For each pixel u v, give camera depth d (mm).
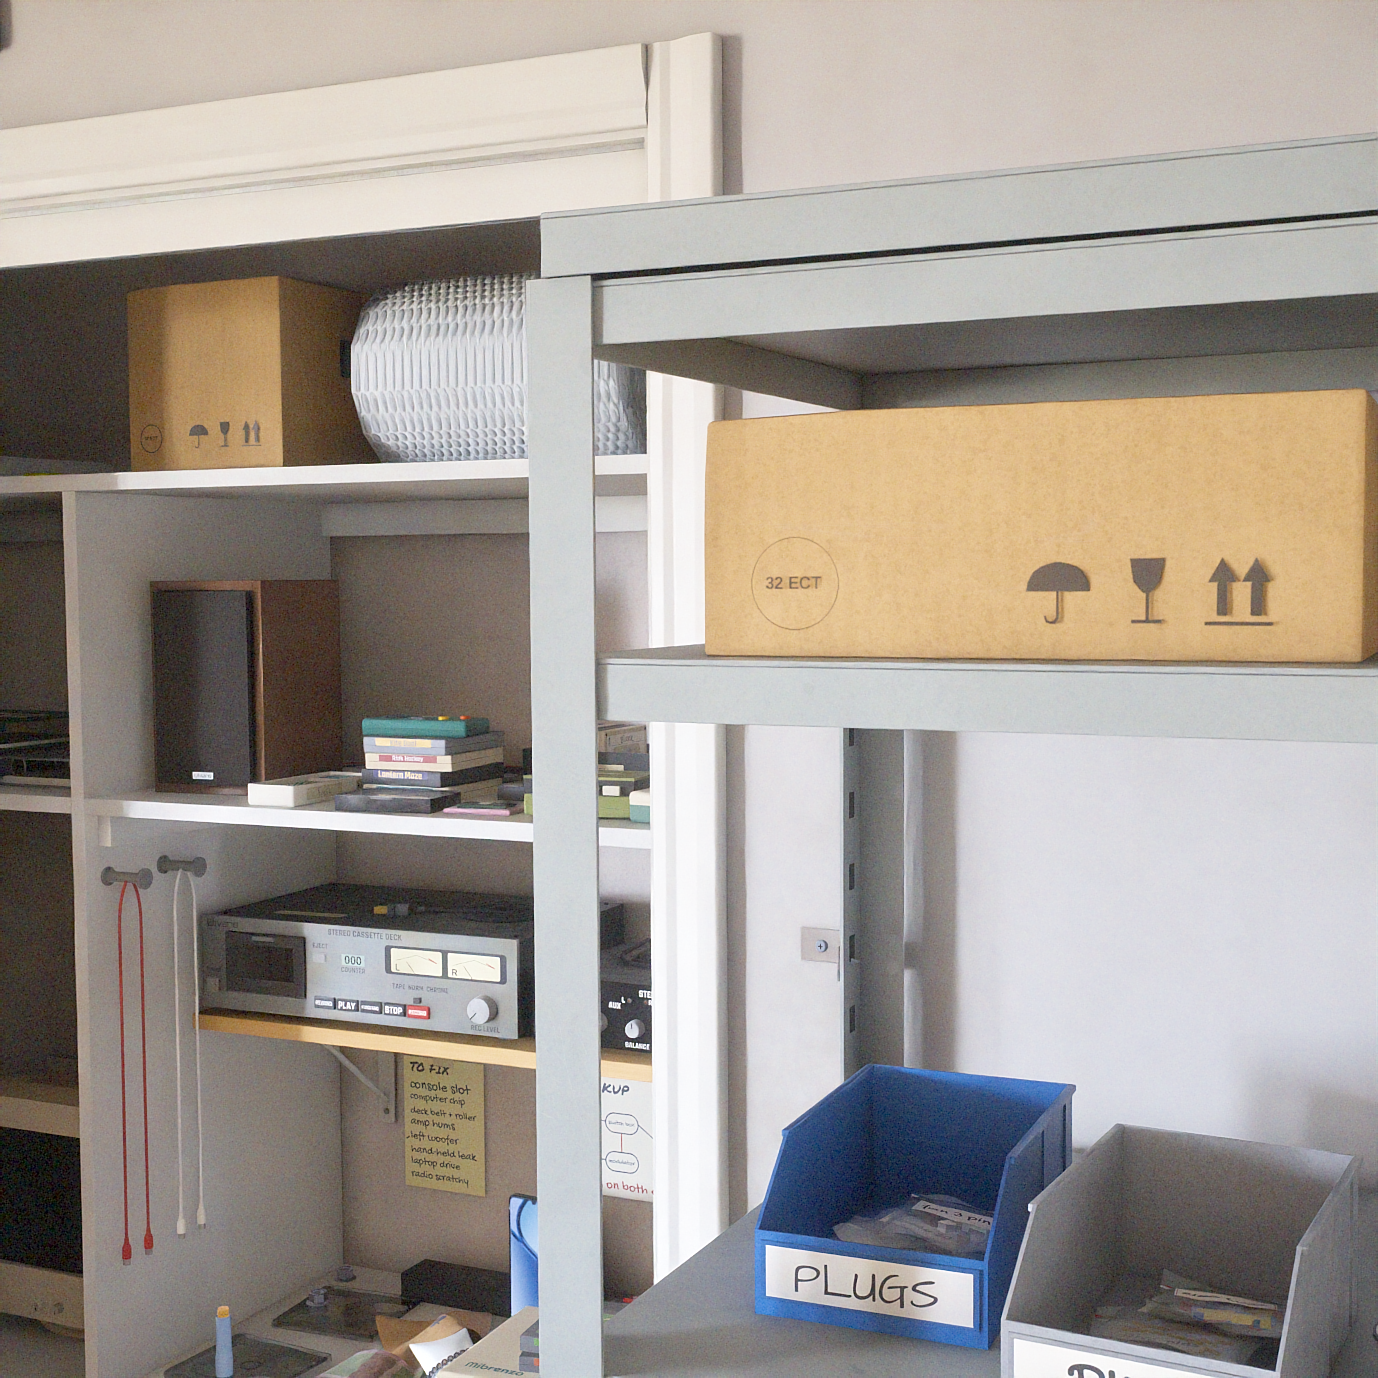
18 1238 2279
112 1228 2139
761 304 866
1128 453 835
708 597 918
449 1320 2221
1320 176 760
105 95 1618
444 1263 2444
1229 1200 1031
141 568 2157
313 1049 2468
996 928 1331
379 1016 2141
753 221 858
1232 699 788
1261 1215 1023
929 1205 1099
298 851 2430
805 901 1391
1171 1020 1283
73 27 1628
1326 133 1207
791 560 900
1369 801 1221
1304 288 766
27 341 2676
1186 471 825
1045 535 851
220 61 1566
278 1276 2413
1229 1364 836
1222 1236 1034
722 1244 1114
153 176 1590
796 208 849
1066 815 1305
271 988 2197
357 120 1499
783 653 905
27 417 2685
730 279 871
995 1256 973
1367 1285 1047
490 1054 2066
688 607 1401
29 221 1683
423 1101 2467
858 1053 1346
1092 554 843
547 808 925
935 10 1309
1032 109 1285
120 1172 2148
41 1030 2745
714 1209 1419
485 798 2050
